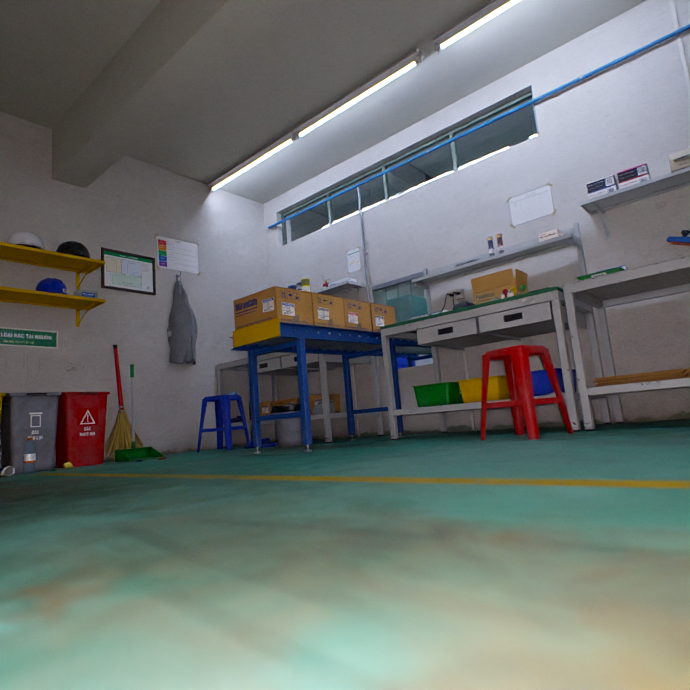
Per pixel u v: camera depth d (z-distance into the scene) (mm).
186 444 4330
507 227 3634
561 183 3399
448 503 873
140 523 936
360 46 3303
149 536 807
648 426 2485
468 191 3861
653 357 2980
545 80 3516
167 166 4578
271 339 3004
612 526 624
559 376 2834
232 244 5091
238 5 2406
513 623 370
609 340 3091
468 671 308
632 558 495
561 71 3446
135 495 1396
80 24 2941
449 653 333
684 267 2295
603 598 402
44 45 3073
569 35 3364
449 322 3089
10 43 3036
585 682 285
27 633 433
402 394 4148
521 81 3633
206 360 4626
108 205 4148
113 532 869
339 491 1134
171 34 2722
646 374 2428
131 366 3781
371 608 423
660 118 3033
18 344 3477
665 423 2610
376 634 371
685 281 2772
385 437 3824
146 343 4203
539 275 3459
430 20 3134
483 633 358
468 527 683
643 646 320
